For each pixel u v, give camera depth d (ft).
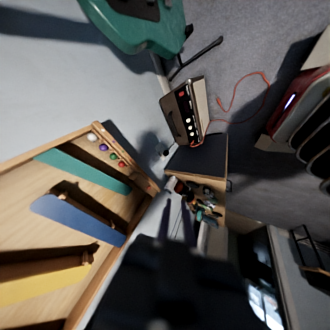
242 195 3.713
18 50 0.621
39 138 0.708
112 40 0.711
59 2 0.761
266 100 1.484
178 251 0.241
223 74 1.526
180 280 0.185
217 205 1.819
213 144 1.896
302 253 3.316
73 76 0.851
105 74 1.072
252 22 1.075
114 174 1.155
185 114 1.409
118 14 0.632
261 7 0.987
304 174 1.972
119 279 0.226
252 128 1.871
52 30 0.738
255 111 1.655
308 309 2.610
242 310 0.179
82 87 0.908
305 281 2.923
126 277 0.230
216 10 1.138
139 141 1.522
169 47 0.965
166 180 2.228
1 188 0.569
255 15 1.036
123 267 0.251
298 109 0.999
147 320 0.169
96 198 1.000
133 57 1.373
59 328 0.789
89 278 0.963
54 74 0.757
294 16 0.934
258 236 6.092
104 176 0.931
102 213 1.053
